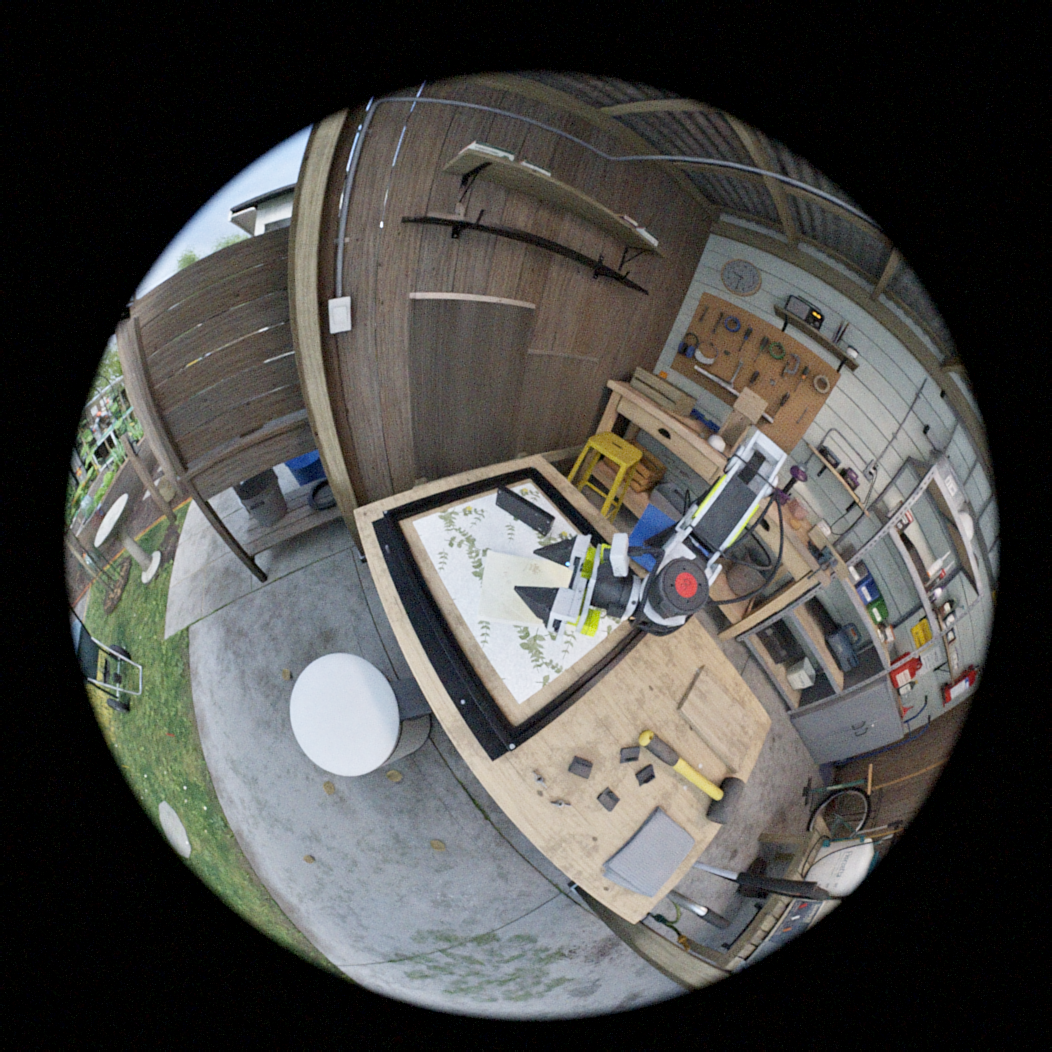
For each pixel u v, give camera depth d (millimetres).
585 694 430
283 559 1133
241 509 1205
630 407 1493
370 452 977
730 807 247
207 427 410
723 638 1457
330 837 418
